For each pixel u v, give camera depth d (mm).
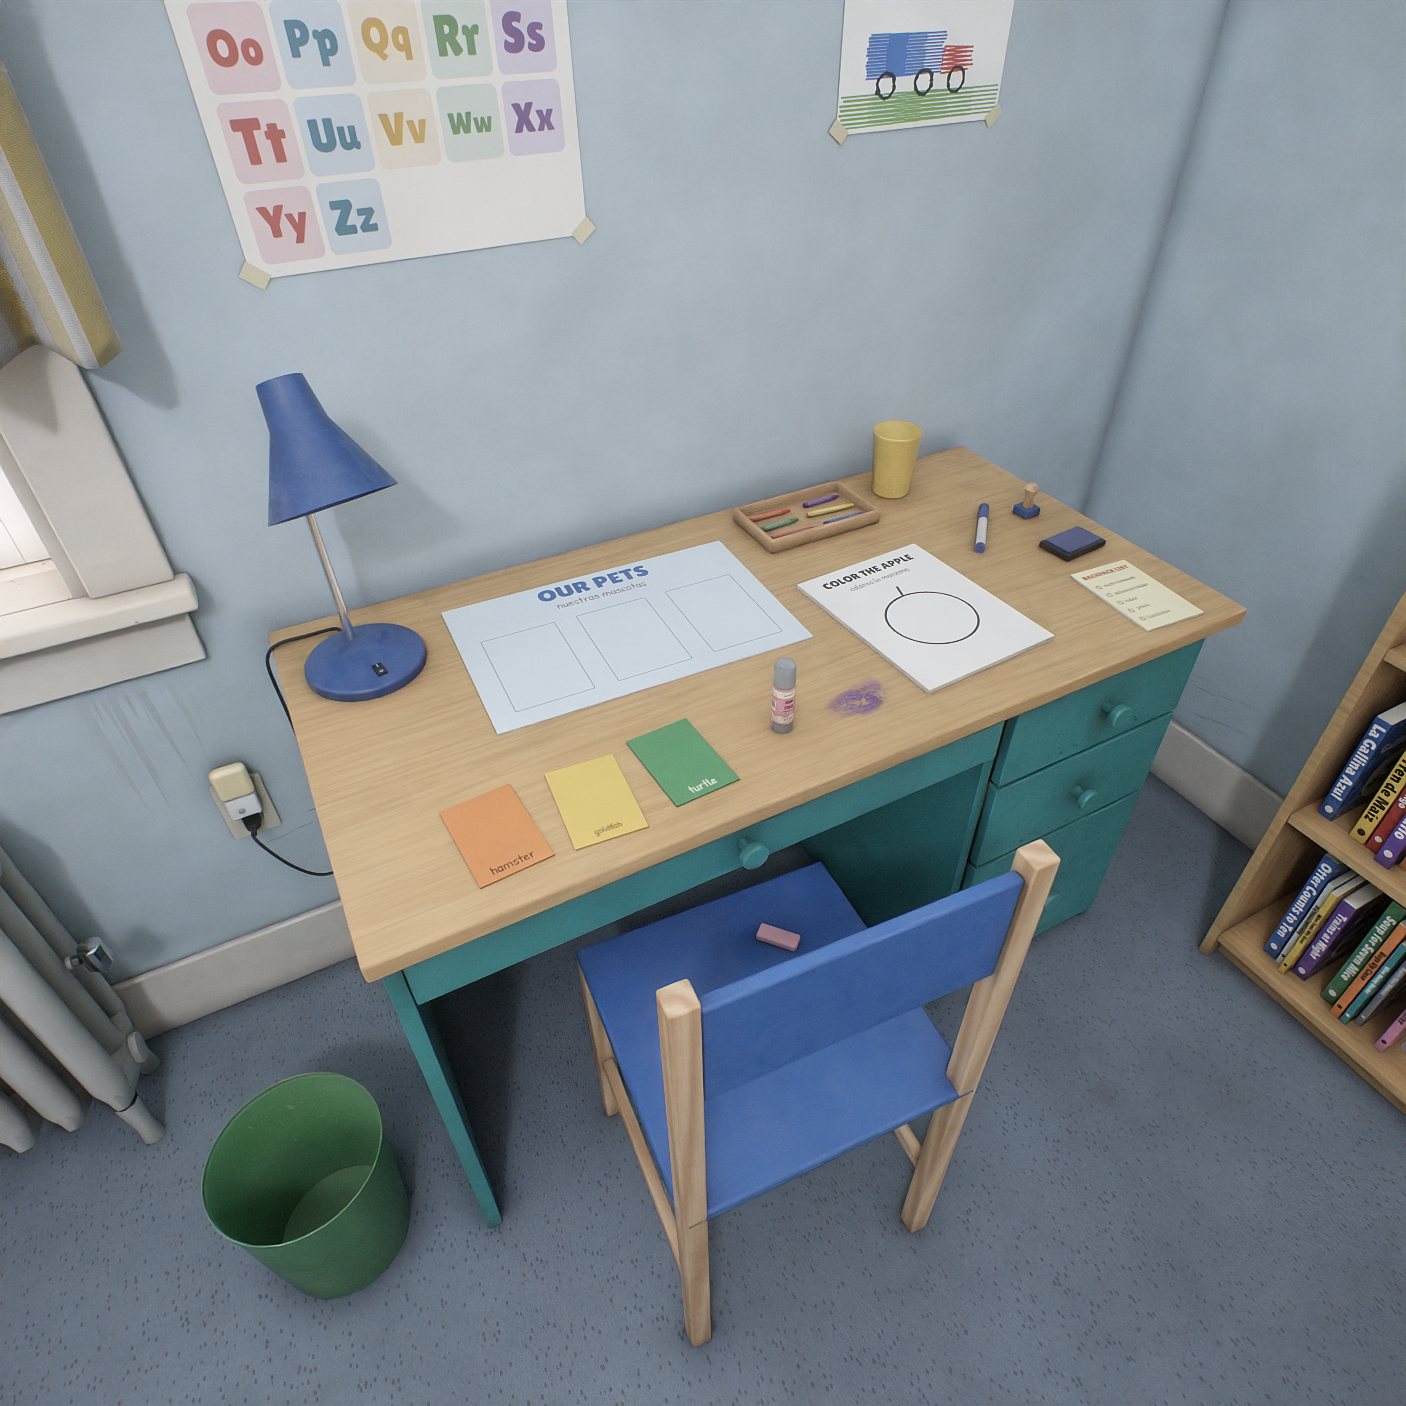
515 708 1100
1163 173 1539
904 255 1391
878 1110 1027
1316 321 1438
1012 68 1297
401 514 1248
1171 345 1670
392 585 1303
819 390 1460
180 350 1017
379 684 1117
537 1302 1253
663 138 1129
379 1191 1188
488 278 1127
